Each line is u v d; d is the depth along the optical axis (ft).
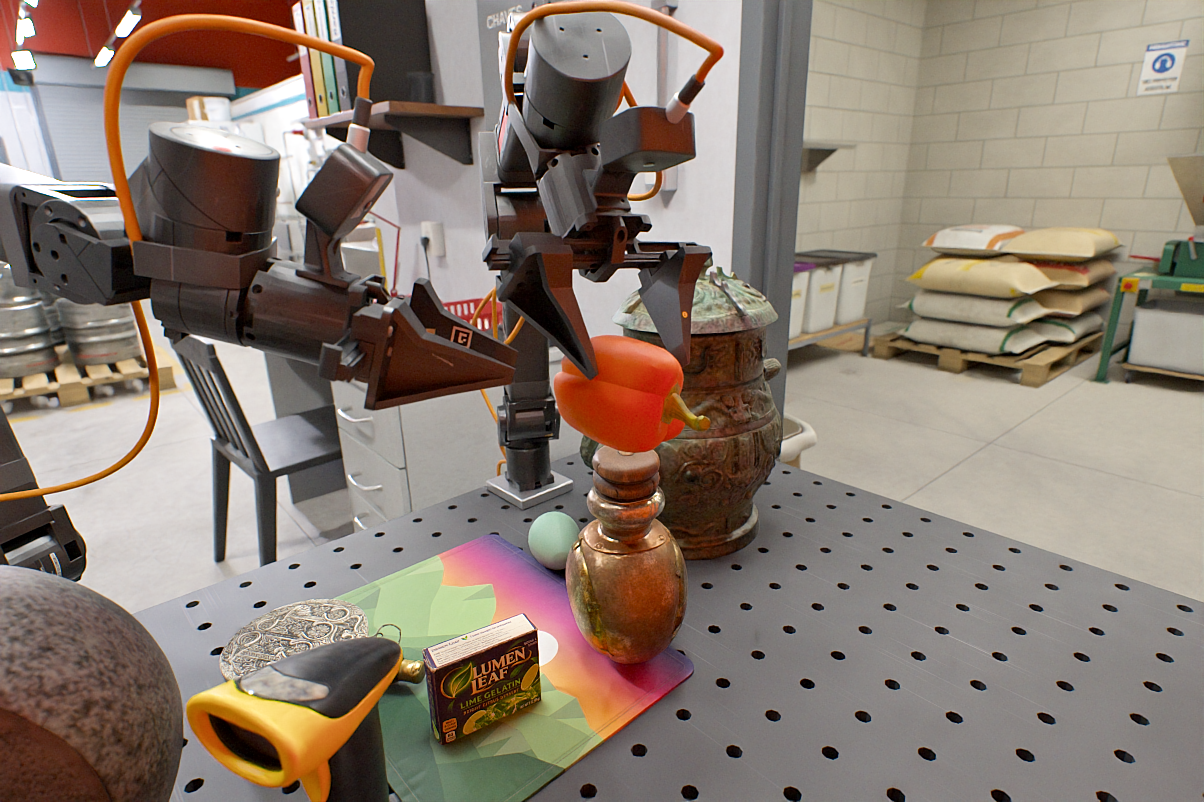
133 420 11.536
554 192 1.455
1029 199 15.215
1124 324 14.390
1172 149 13.180
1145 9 13.027
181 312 1.211
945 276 13.089
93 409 12.161
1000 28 14.910
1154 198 13.551
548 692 1.831
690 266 1.493
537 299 1.445
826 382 12.912
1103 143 13.978
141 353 14.171
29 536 1.773
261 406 12.145
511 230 2.335
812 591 2.272
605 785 1.557
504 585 2.323
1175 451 9.424
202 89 42.778
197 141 1.117
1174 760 1.593
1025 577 2.327
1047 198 14.947
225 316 1.220
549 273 1.303
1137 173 13.667
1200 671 1.875
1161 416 10.778
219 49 44.068
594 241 1.417
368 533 2.709
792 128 4.427
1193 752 1.614
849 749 1.642
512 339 2.527
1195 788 1.520
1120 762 1.591
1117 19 13.374
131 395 12.951
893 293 18.117
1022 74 14.788
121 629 1.231
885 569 2.391
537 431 2.822
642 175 5.054
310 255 1.274
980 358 12.923
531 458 2.911
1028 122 14.902
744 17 4.083
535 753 1.636
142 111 42.113
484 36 5.698
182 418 11.589
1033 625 2.079
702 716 1.752
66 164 40.243
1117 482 8.517
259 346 1.266
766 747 1.652
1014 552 2.517
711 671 1.911
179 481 9.084
